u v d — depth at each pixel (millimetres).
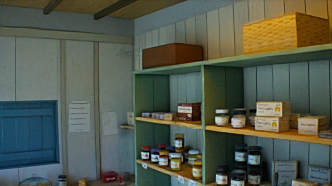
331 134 1019
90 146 2658
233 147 1698
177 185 2320
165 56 1949
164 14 2478
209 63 1527
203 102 1584
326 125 1169
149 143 2292
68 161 2543
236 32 1799
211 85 1610
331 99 1297
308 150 1395
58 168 2492
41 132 2465
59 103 2512
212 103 1612
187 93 2208
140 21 2823
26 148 2393
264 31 1278
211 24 1985
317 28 1203
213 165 1611
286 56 1205
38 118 2454
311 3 1374
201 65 1598
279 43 1206
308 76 1398
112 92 2787
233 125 1421
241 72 1743
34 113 2423
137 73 2178
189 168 1930
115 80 2805
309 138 1075
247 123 1626
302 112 1426
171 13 2393
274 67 1566
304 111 1416
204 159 1579
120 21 2842
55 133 2539
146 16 2728
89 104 2659
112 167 2771
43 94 2438
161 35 2501
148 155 2166
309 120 1127
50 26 2475
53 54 2488
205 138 1581
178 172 1837
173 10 2369
